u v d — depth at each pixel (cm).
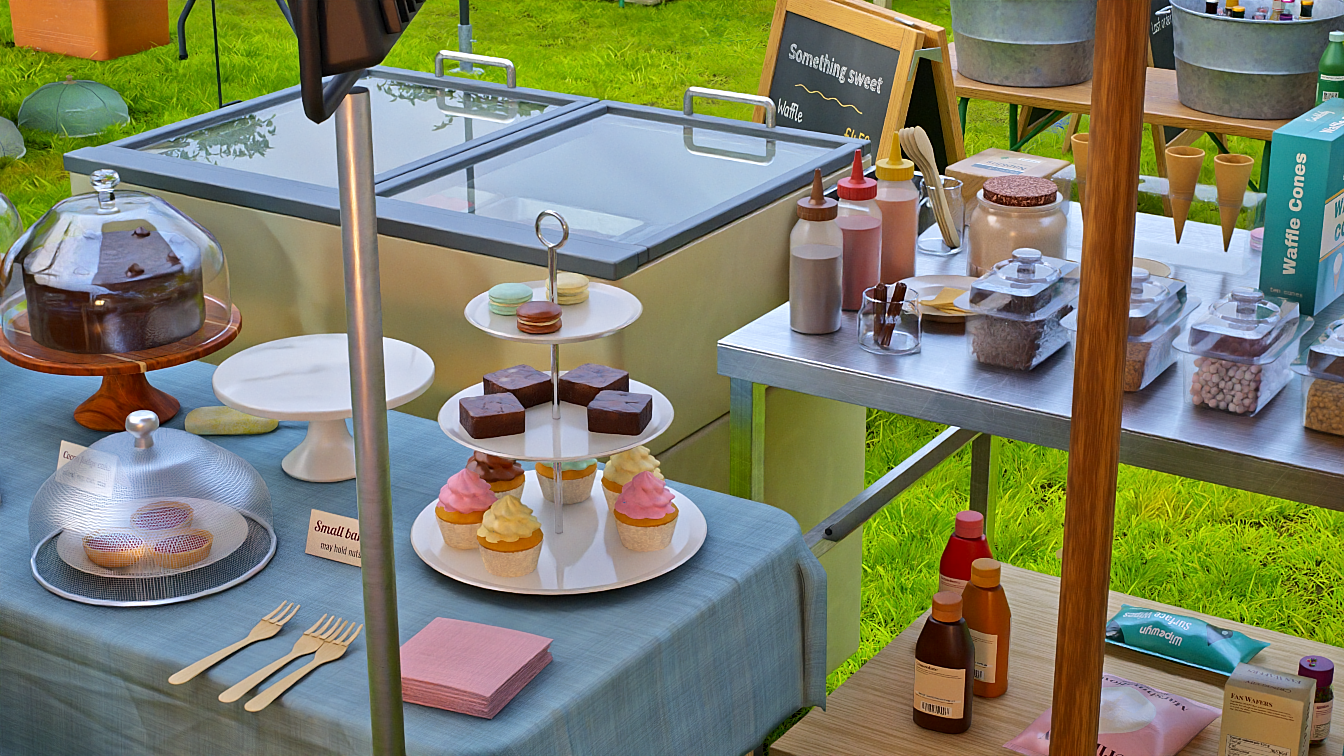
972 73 532.1
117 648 208.7
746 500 238.3
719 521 233.3
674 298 276.4
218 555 216.9
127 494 235.9
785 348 250.4
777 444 307.3
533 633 210.2
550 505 234.4
